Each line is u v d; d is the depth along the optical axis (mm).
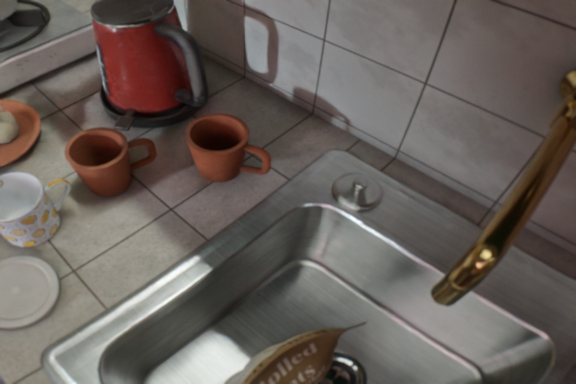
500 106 462
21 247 543
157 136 703
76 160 592
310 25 623
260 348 557
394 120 597
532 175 294
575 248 457
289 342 395
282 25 667
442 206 551
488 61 448
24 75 803
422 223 534
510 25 410
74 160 584
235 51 795
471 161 530
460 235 513
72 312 468
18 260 516
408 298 536
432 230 524
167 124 715
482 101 477
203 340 572
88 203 600
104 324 452
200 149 564
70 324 455
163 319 485
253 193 600
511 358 424
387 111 598
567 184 436
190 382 520
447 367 496
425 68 515
